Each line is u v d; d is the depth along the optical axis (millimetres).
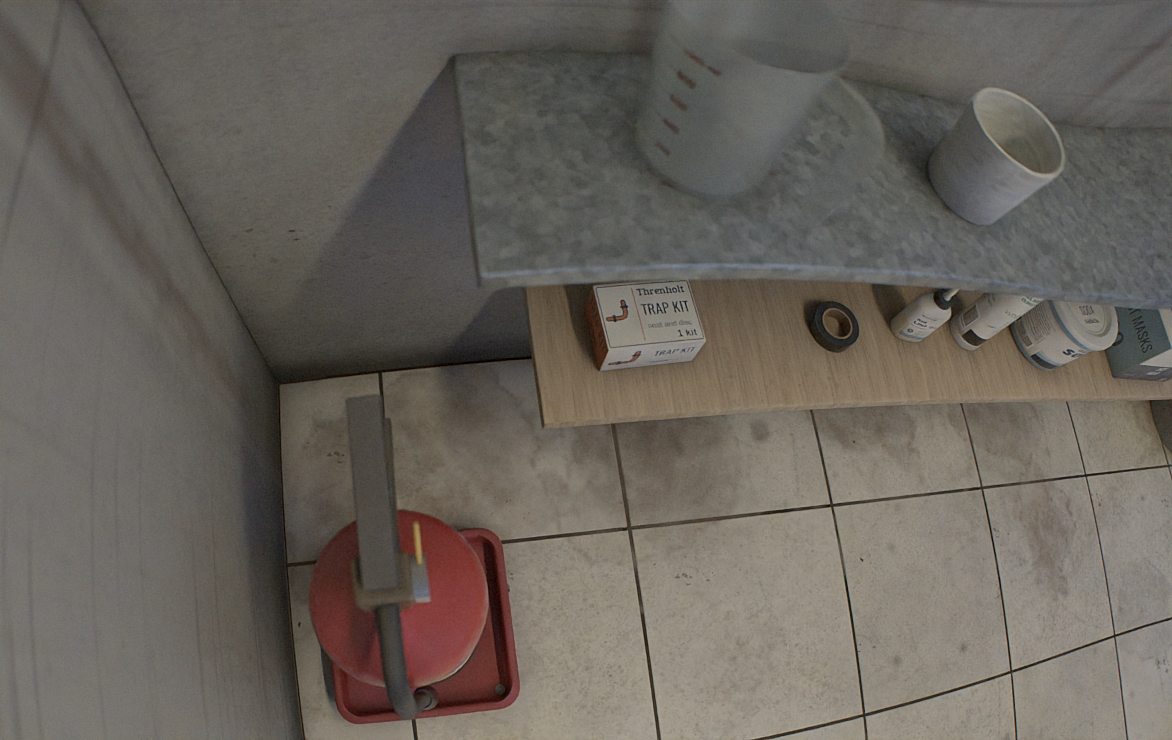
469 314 938
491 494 1051
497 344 1040
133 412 496
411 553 561
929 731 1035
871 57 487
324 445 1044
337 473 1037
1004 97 428
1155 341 799
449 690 979
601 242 452
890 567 1083
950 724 1040
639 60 494
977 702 1051
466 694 980
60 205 355
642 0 436
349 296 844
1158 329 792
